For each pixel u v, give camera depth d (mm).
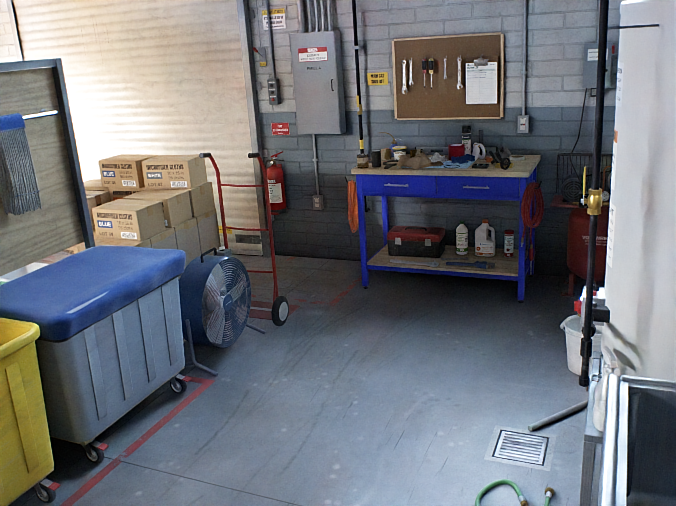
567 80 4369
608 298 2311
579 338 3351
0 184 3005
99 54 5763
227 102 5401
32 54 6084
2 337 2659
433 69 4677
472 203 4898
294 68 4999
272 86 5173
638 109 2005
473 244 4992
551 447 2862
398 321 4243
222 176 5660
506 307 4337
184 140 5701
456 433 3016
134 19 5521
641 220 2072
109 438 3164
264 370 3729
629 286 2169
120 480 2844
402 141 4961
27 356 2516
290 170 5421
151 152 5872
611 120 4340
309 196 5426
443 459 2838
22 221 3212
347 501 2621
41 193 3309
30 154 3056
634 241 2114
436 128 4827
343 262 5433
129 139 5922
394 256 4870
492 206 4841
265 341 4092
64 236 3467
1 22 6168
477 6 4450
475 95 4586
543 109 4488
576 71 4330
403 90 4768
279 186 5347
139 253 3396
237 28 5169
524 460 2791
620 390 1608
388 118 4949
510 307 4332
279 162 5440
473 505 2547
